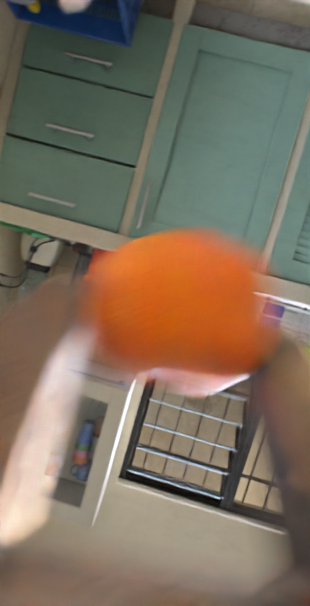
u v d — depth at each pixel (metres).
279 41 1.231
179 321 0.096
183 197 1.257
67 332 0.103
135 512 1.927
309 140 1.208
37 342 0.098
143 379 1.879
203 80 1.228
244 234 1.250
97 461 1.619
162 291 0.098
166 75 1.245
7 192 1.292
